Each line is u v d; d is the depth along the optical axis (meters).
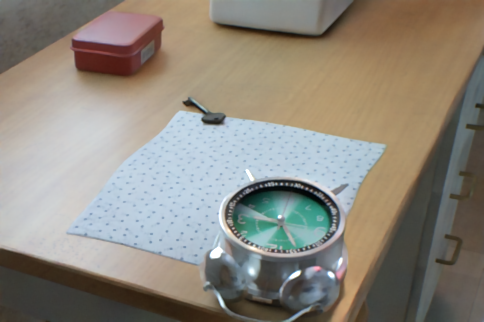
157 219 0.774
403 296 1.495
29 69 1.115
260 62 1.113
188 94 1.028
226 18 1.216
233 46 1.169
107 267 0.710
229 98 1.014
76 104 1.012
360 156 0.872
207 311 0.659
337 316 0.645
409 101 0.988
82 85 1.063
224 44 1.177
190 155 0.885
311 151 0.885
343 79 1.053
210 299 0.668
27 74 1.100
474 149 2.468
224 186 0.825
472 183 1.539
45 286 0.800
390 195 0.802
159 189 0.823
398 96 1.001
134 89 1.047
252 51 1.150
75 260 0.721
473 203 2.206
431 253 1.455
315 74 1.070
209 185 0.828
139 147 0.907
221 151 0.891
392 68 1.078
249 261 0.645
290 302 0.622
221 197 0.807
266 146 0.898
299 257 0.628
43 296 0.808
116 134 0.936
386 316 1.534
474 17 1.231
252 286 0.661
